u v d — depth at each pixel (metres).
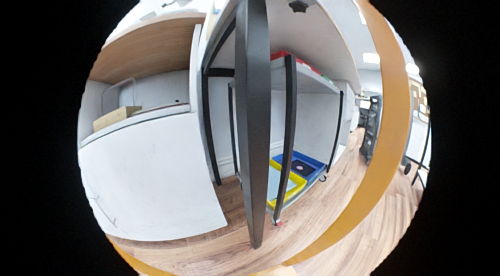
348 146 1.387
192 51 0.184
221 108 0.732
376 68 1.584
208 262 0.224
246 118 0.132
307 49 0.306
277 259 0.262
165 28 0.108
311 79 0.319
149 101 0.415
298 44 0.282
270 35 0.247
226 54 0.387
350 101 0.714
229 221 0.484
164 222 0.216
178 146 0.221
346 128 1.126
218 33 0.210
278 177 0.696
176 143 0.216
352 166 0.864
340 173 0.804
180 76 0.488
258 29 0.097
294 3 0.067
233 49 0.346
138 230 0.131
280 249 0.314
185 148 0.232
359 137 1.822
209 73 0.537
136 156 0.154
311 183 0.617
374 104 0.705
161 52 0.216
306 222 0.442
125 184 0.128
